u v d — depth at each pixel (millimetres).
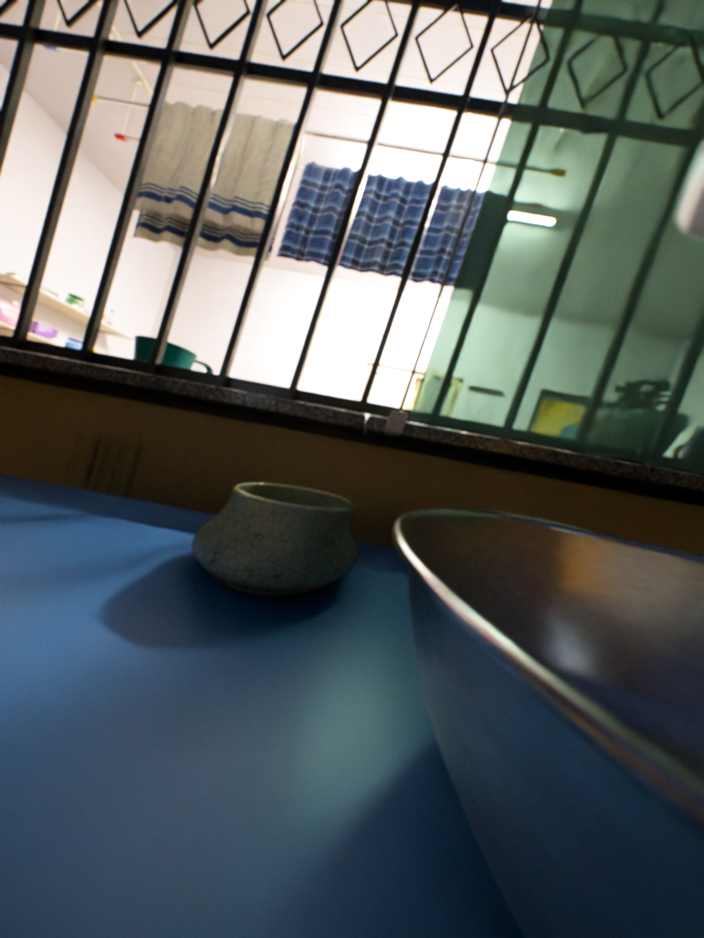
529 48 1038
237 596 188
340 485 510
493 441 420
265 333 2657
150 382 432
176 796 81
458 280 419
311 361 2654
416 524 120
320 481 511
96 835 71
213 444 514
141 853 69
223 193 1168
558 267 422
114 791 80
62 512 277
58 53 1315
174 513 339
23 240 1675
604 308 420
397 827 84
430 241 1298
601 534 189
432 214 1295
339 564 203
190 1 438
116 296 2280
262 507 192
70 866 65
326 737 106
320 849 76
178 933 59
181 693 113
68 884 63
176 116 1150
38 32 452
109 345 2353
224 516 206
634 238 413
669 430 424
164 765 88
